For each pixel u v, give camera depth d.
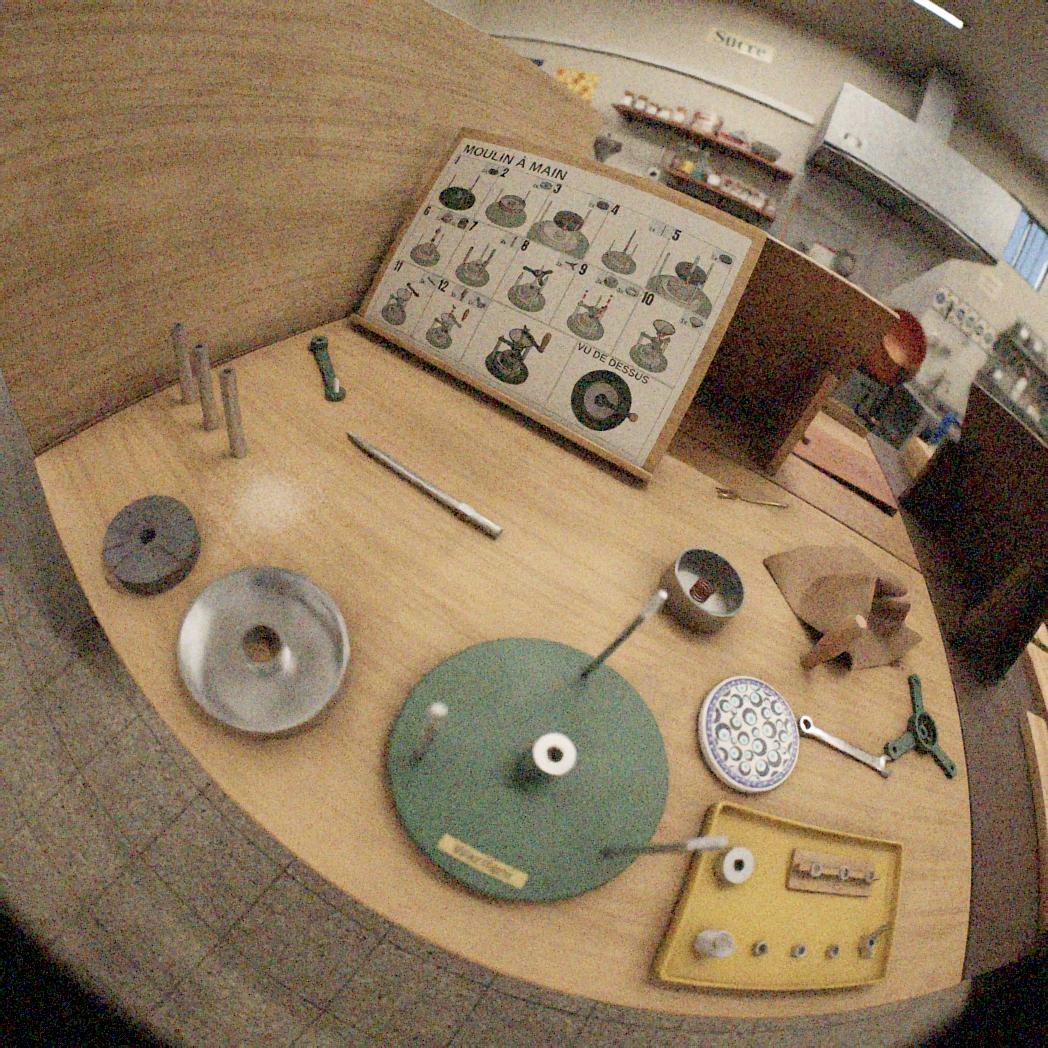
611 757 0.211
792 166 2.028
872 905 0.114
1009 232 1.138
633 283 0.464
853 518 0.562
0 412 0.363
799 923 0.117
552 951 0.111
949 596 0.468
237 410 0.293
